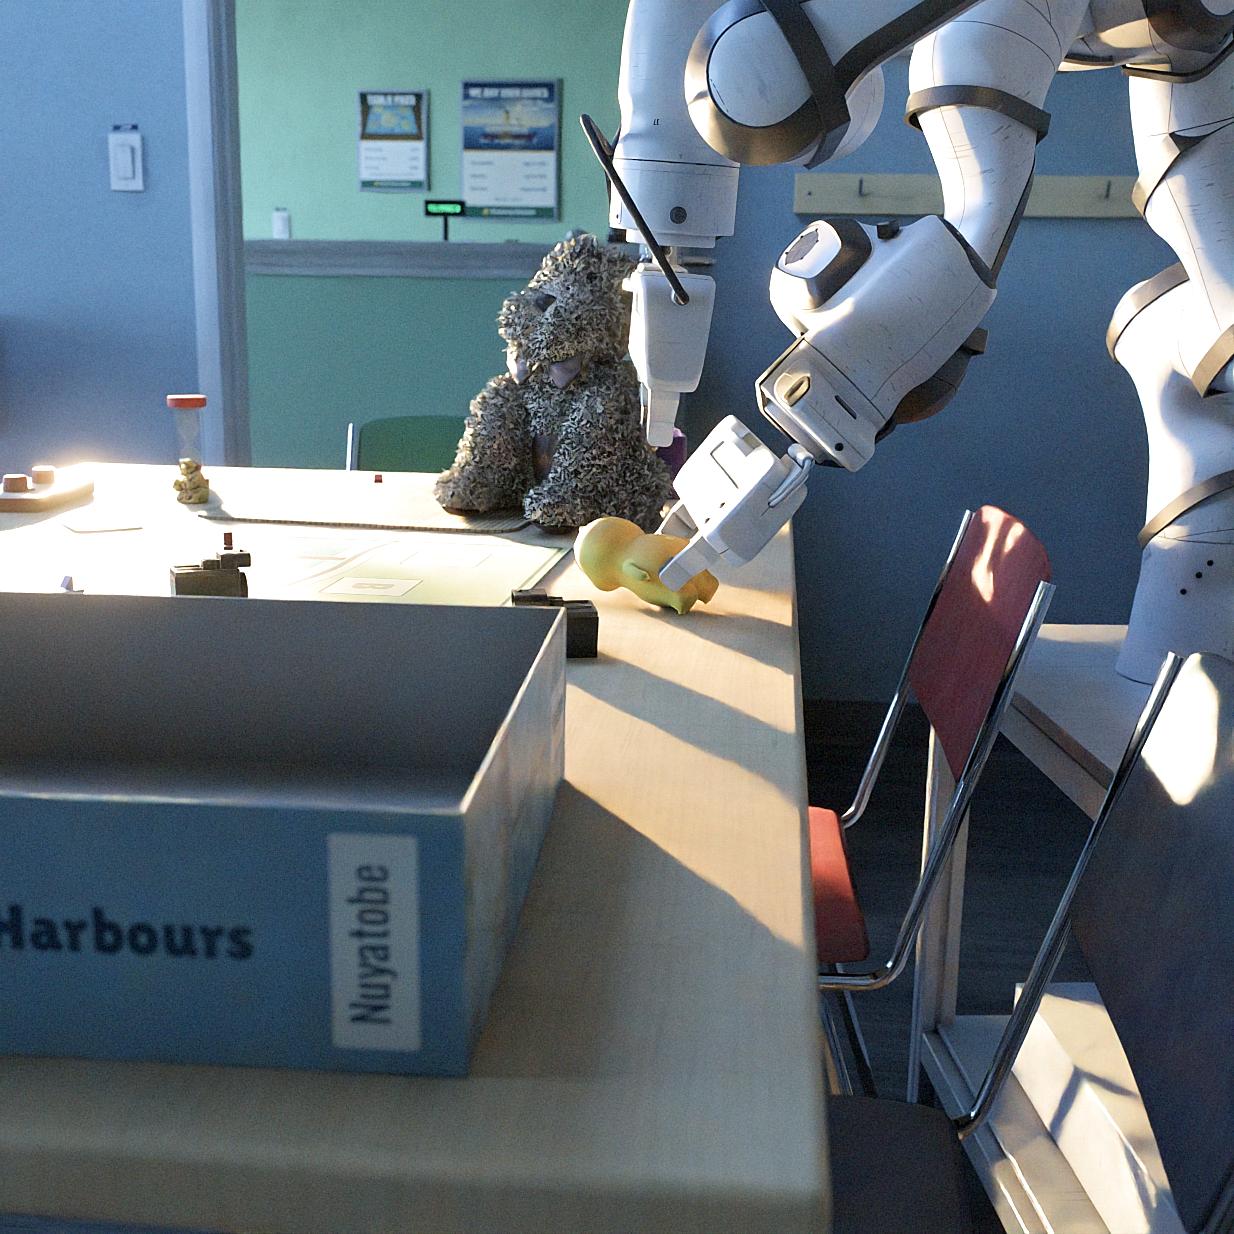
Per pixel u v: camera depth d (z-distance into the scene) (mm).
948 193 1252
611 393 1469
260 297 5179
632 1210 413
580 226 6962
